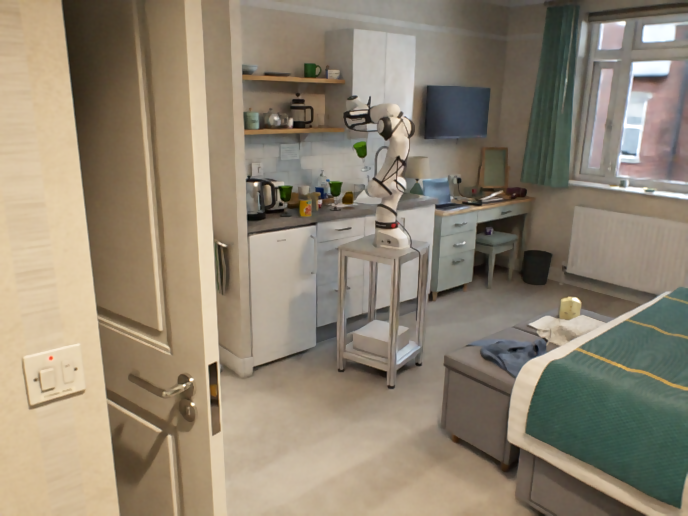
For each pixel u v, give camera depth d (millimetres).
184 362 1139
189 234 1040
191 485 1224
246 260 3139
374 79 3863
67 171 862
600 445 1801
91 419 975
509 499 2323
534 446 2047
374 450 2633
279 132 3550
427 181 4597
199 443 1170
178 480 1269
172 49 960
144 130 1063
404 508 2262
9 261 838
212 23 2899
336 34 3787
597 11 4575
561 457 1956
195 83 962
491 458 2589
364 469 2496
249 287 3229
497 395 2396
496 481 2432
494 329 4062
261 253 3218
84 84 1147
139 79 1037
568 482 2050
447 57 4723
